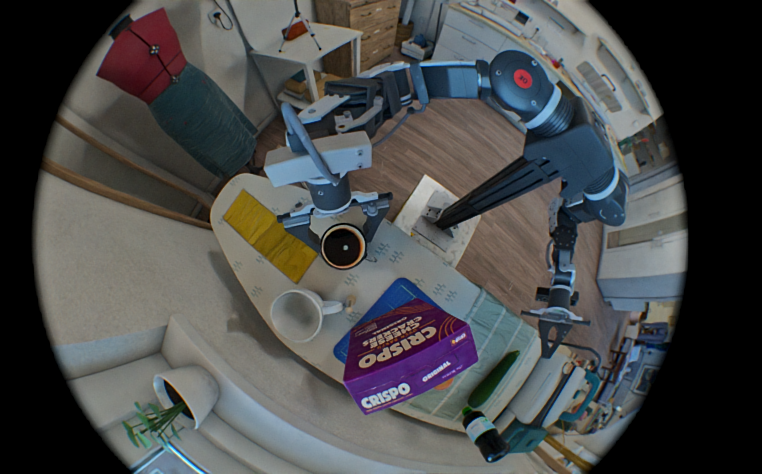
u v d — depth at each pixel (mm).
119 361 96
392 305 398
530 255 1324
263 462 150
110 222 204
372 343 259
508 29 684
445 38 1108
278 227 422
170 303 259
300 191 435
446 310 400
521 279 1294
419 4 1102
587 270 1302
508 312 394
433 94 263
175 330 212
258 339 400
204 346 227
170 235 441
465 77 203
